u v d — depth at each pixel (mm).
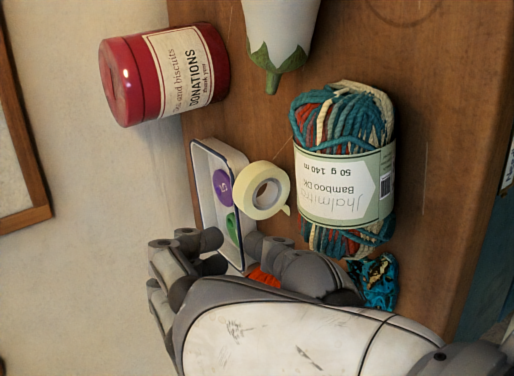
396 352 137
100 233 654
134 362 800
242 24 418
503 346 124
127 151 629
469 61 235
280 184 432
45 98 530
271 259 235
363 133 258
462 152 259
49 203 587
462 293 310
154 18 572
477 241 286
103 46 428
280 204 442
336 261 414
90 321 705
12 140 504
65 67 530
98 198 630
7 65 466
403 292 346
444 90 256
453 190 274
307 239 314
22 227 551
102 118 587
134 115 427
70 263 643
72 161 585
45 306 643
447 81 252
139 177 657
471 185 261
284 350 149
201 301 170
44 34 498
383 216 290
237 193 417
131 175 648
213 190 595
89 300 688
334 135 259
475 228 274
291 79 382
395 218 317
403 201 316
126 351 778
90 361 737
